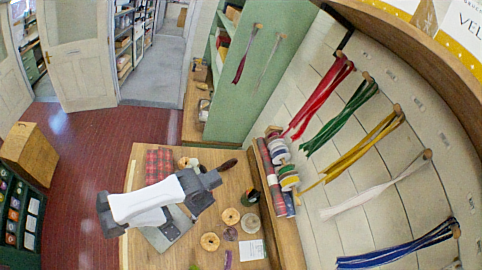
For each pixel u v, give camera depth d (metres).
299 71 0.626
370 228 0.267
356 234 0.298
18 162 0.480
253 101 0.860
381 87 0.275
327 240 0.386
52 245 0.616
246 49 0.569
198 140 1.062
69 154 1.275
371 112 0.310
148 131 1.923
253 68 0.692
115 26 1.675
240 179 0.909
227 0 1.192
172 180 0.362
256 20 0.507
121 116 1.906
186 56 1.699
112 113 1.877
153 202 0.311
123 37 2.001
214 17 1.329
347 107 0.321
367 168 0.314
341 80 0.374
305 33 0.558
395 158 0.239
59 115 1.461
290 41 0.591
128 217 0.280
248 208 0.807
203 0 1.205
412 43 0.105
